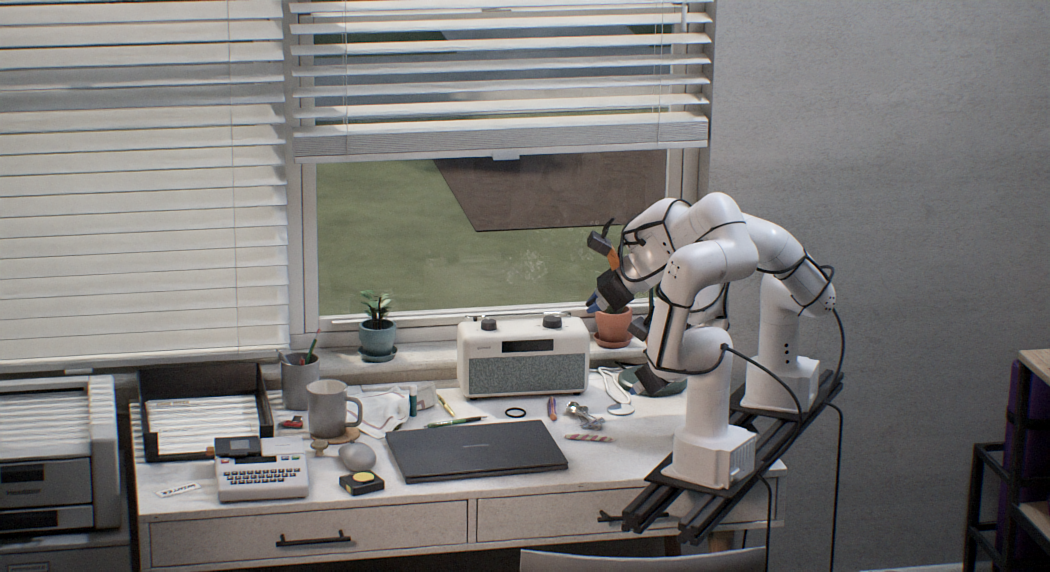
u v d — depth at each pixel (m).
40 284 4.460
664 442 4.335
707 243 3.858
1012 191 4.812
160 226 4.453
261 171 4.481
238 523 4.029
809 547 5.001
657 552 4.924
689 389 4.025
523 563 3.727
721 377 3.997
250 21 4.386
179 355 4.543
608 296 4.105
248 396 4.512
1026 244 4.861
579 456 4.262
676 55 4.590
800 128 4.660
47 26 4.352
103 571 4.168
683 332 3.888
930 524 5.047
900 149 4.724
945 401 4.949
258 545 4.051
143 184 4.422
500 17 4.535
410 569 4.812
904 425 4.948
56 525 4.128
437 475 4.136
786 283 4.182
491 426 4.349
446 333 4.736
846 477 4.961
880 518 5.014
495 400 4.532
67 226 4.423
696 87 4.669
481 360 4.490
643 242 4.075
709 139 4.637
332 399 4.286
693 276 3.823
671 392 4.571
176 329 4.524
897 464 4.977
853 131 4.688
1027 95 4.744
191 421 4.381
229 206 4.462
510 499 4.127
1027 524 4.701
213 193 4.476
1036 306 4.918
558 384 4.537
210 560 4.041
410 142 4.493
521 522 4.147
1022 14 4.679
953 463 5.007
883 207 4.760
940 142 4.738
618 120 4.587
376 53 4.416
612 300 4.108
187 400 4.487
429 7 4.413
